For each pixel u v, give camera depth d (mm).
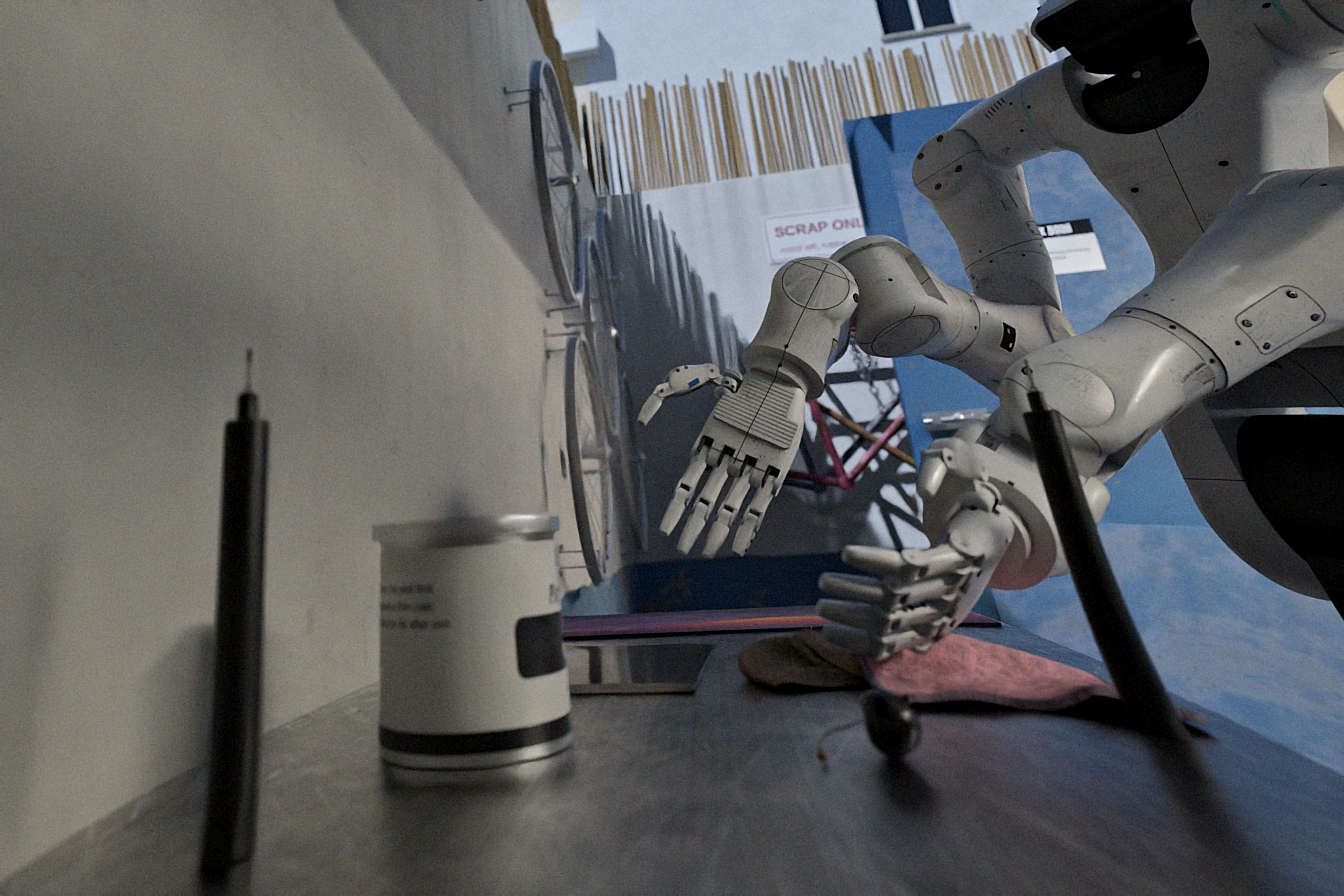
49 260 436
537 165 1754
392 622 470
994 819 346
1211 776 440
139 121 527
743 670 612
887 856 307
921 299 813
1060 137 1040
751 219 3596
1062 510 527
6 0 431
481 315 1341
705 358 3458
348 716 581
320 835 350
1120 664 501
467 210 1343
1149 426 647
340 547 727
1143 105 974
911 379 2346
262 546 370
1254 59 897
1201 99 927
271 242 676
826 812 344
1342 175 735
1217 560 2081
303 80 781
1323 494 855
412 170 1079
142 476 485
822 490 3113
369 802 386
